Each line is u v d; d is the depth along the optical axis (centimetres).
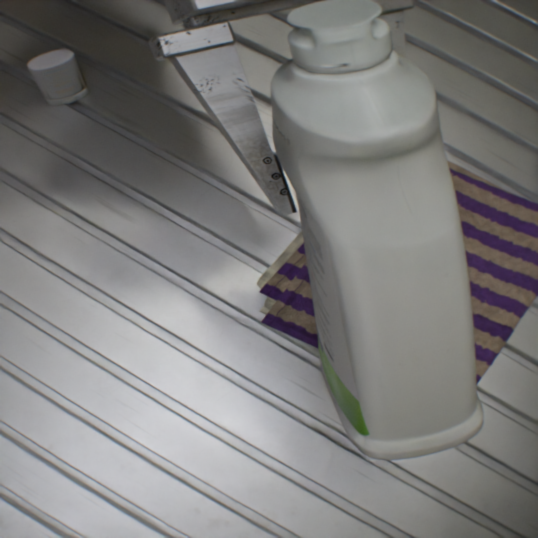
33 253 57.3
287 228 56.5
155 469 51.8
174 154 58.4
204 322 54.6
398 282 25.1
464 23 61.5
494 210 54.2
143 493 51.3
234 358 53.9
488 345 51.5
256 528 50.6
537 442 51.9
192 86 29.1
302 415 53.9
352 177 23.1
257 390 54.4
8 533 50.5
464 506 51.9
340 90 21.5
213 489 52.5
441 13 62.1
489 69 60.1
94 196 57.2
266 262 55.8
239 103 29.0
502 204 54.2
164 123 58.8
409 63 22.9
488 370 53.4
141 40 62.3
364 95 21.4
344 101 21.5
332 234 24.6
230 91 28.7
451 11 61.7
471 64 60.3
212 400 53.1
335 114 21.6
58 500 51.2
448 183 24.2
